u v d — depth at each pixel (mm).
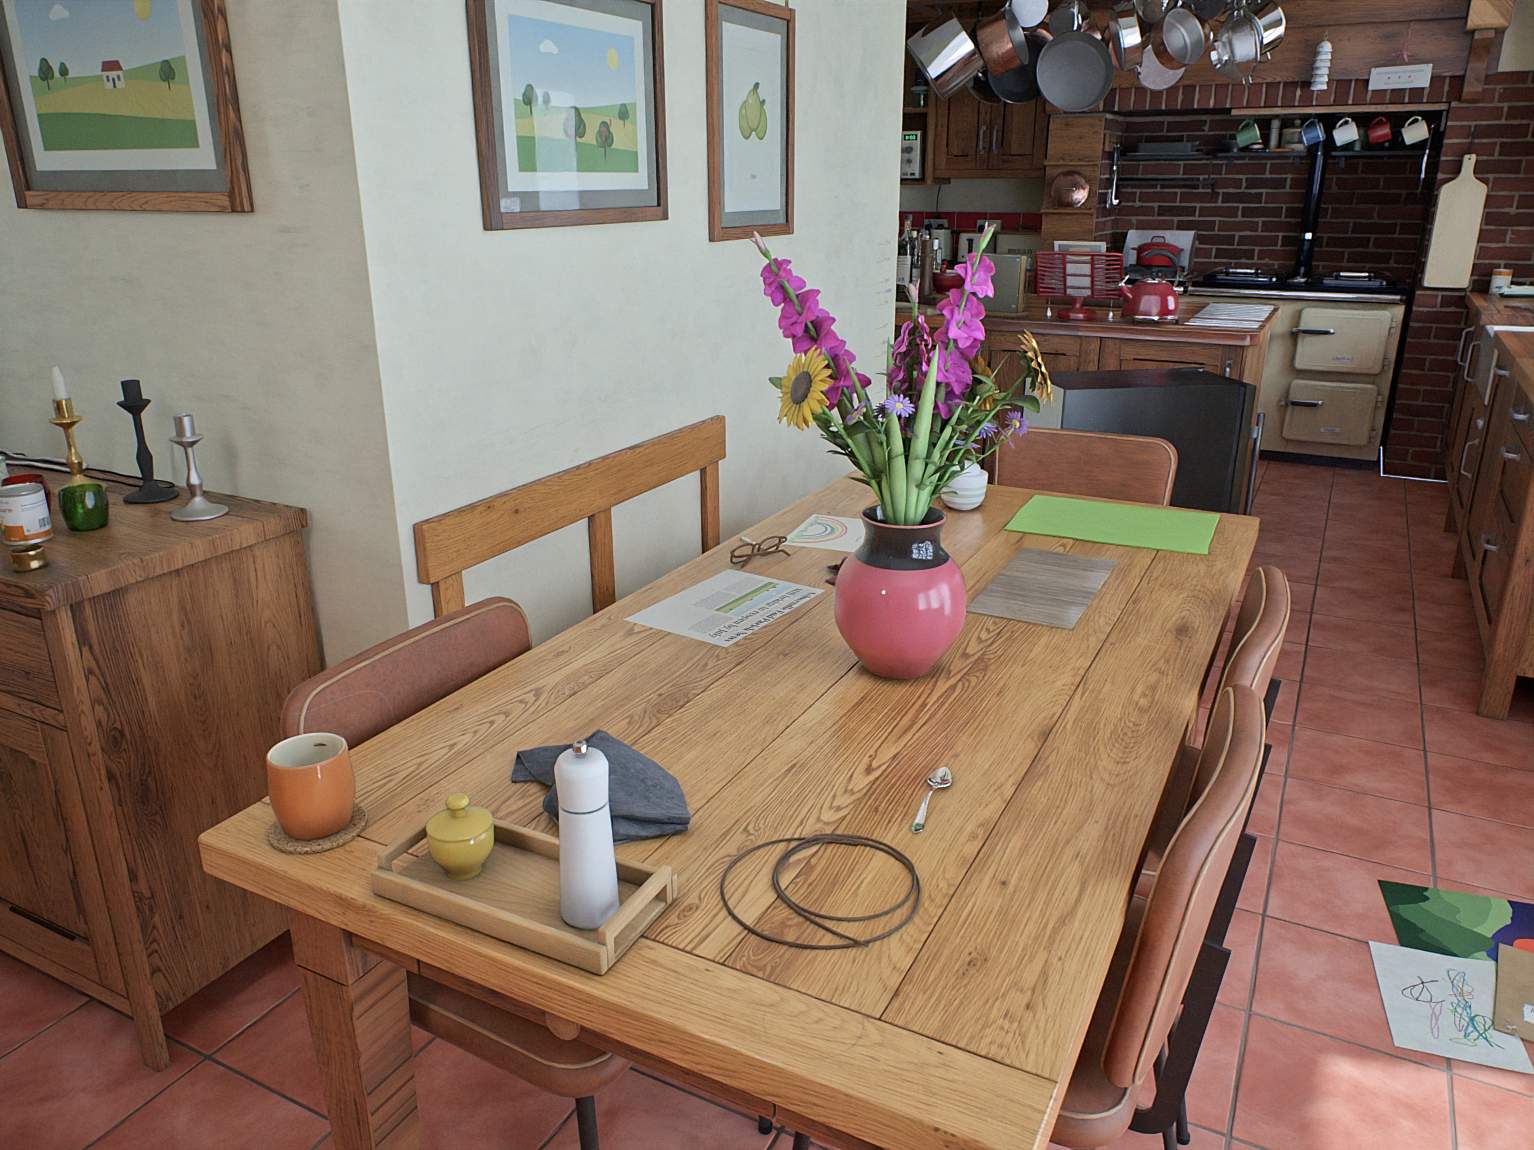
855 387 1412
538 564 2238
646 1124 1776
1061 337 4203
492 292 2001
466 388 1979
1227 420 3175
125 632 1706
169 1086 1855
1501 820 2610
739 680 1556
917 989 963
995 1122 828
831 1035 912
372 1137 1313
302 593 1994
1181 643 1677
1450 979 2090
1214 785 1156
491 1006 1357
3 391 2308
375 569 1939
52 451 2289
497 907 1062
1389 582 4142
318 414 1892
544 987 988
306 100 1702
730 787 1283
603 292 2293
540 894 1081
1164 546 2108
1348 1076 1869
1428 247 5238
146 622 1734
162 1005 1864
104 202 1953
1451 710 3148
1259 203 6136
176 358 2021
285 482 1982
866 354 3587
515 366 2086
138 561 1686
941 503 2399
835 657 1630
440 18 1797
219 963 1955
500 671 1586
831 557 2060
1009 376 4347
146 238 1964
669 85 2391
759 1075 895
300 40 1673
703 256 2617
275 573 1935
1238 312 4435
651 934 1034
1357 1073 1875
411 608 1940
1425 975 2100
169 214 1918
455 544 1975
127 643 1711
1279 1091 1838
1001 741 1387
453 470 1981
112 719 1708
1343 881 2385
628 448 2434
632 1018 946
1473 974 2103
